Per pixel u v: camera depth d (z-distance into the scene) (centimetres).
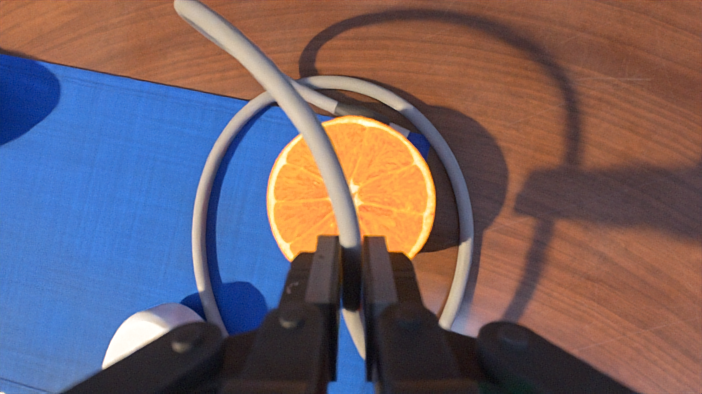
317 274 9.4
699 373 17.9
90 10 21.6
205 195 19.7
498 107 19.3
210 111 20.4
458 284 18.5
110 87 21.0
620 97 18.8
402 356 6.7
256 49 10.4
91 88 21.1
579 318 18.5
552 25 19.2
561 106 19.0
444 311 18.5
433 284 19.2
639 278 18.4
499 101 19.3
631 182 18.6
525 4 19.4
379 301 8.4
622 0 18.9
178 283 20.2
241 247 19.9
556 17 19.2
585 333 18.5
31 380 20.7
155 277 20.3
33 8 22.0
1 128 21.5
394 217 16.1
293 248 16.5
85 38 21.6
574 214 18.7
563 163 18.9
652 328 18.2
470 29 19.6
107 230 20.7
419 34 19.8
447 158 18.6
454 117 19.5
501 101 19.3
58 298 20.8
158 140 20.6
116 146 20.8
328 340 8.4
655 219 18.4
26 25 22.0
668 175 18.4
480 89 19.4
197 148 20.4
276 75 10.2
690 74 18.5
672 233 18.3
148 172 20.6
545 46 19.2
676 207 18.3
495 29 19.5
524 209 19.0
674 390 18.0
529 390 6.2
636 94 18.7
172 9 21.2
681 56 18.6
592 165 18.8
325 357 7.8
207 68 20.8
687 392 18.0
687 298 18.1
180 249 20.3
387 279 9.2
